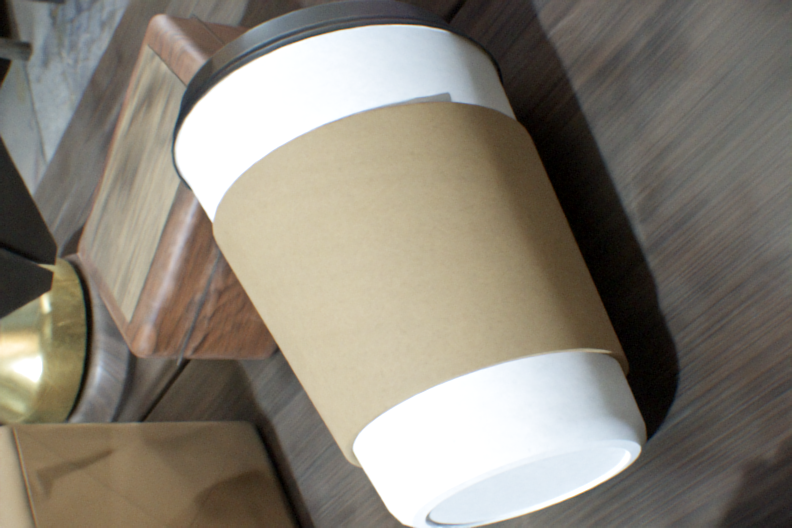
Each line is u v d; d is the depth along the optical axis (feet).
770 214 0.636
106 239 1.085
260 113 0.695
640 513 0.698
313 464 1.018
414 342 0.618
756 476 0.630
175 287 0.985
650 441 0.695
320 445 1.010
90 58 10.697
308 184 0.666
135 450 1.017
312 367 0.661
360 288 0.637
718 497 0.650
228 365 1.170
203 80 0.736
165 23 1.026
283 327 0.680
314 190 0.663
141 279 1.007
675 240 0.691
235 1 1.222
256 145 0.694
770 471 0.623
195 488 1.008
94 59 10.600
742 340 0.645
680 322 0.683
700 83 0.685
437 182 0.656
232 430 1.081
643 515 0.695
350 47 0.700
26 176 12.076
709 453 0.658
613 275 0.732
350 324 0.637
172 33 1.007
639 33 0.729
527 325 0.621
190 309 1.006
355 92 0.686
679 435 0.677
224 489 1.017
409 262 0.634
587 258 0.752
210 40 1.008
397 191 0.652
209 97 0.719
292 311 0.667
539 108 0.803
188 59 0.967
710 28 0.681
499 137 0.698
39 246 0.259
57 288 1.364
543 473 0.641
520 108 0.820
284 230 0.670
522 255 0.646
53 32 11.692
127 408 1.384
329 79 0.690
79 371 1.348
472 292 0.625
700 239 0.675
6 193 0.232
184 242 0.963
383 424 0.626
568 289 0.651
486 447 0.595
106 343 1.354
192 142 0.736
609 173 0.742
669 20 0.709
